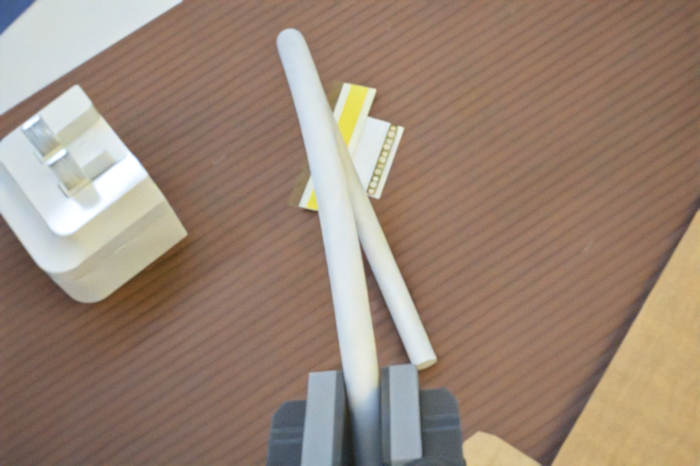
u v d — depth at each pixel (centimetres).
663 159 40.6
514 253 40.3
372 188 41.4
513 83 42.1
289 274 40.9
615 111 41.3
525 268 40.1
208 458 39.4
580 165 40.9
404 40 43.1
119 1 45.2
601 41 42.2
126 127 43.3
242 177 42.2
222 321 40.7
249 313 40.7
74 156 39.1
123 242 39.6
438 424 26.0
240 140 42.6
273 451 25.7
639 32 42.1
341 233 27.3
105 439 40.0
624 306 39.3
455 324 39.8
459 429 25.7
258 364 40.1
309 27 43.7
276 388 39.8
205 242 41.6
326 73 43.0
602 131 41.2
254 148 42.5
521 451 38.3
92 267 39.5
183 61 43.8
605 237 40.1
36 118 37.8
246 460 39.2
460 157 41.5
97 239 38.9
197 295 41.1
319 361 39.9
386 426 25.3
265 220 41.6
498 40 42.6
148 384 40.4
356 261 27.2
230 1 44.4
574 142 41.2
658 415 37.5
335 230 27.4
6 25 78.8
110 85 43.9
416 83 42.5
